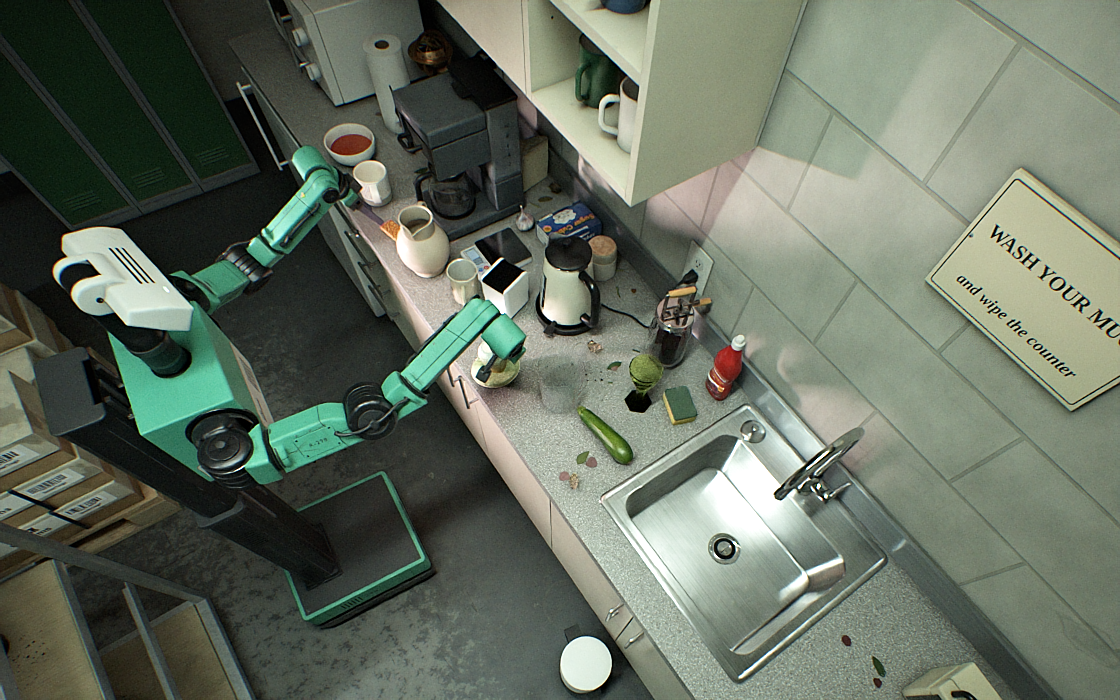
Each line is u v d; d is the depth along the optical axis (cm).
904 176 87.3
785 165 104.4
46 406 92.8
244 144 276.1
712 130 95.8
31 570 136.2
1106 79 63.1
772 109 100.5
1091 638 102.7
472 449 238.4
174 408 96.8
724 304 140.8
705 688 120.6
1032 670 118.8
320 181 124.6
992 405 95.0
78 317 249.5
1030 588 108.2
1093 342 76.4
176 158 263.8
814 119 94.9
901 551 131.9
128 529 212.4
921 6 74.0
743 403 149.7
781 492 113.6
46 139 231.7
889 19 77.9
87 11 210.5
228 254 127.6
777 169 106.4
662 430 144.7
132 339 90.4
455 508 227.5
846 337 113.7
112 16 215.3
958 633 129.4
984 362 92.3
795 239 111.5
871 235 97.3
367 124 180.9
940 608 130.9
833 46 86.0
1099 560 93.6
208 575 210.1
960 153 79.2
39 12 203.7
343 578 189.4
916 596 132.2
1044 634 111.2
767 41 87.0
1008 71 70.0
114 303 80.9
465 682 202.1
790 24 87.1
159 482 111.9
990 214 78.8
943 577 125.5
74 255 83.5
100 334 246.9
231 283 123.3
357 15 165.0
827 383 125.1
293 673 199.1
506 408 143.8
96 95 230.2
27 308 195.9
